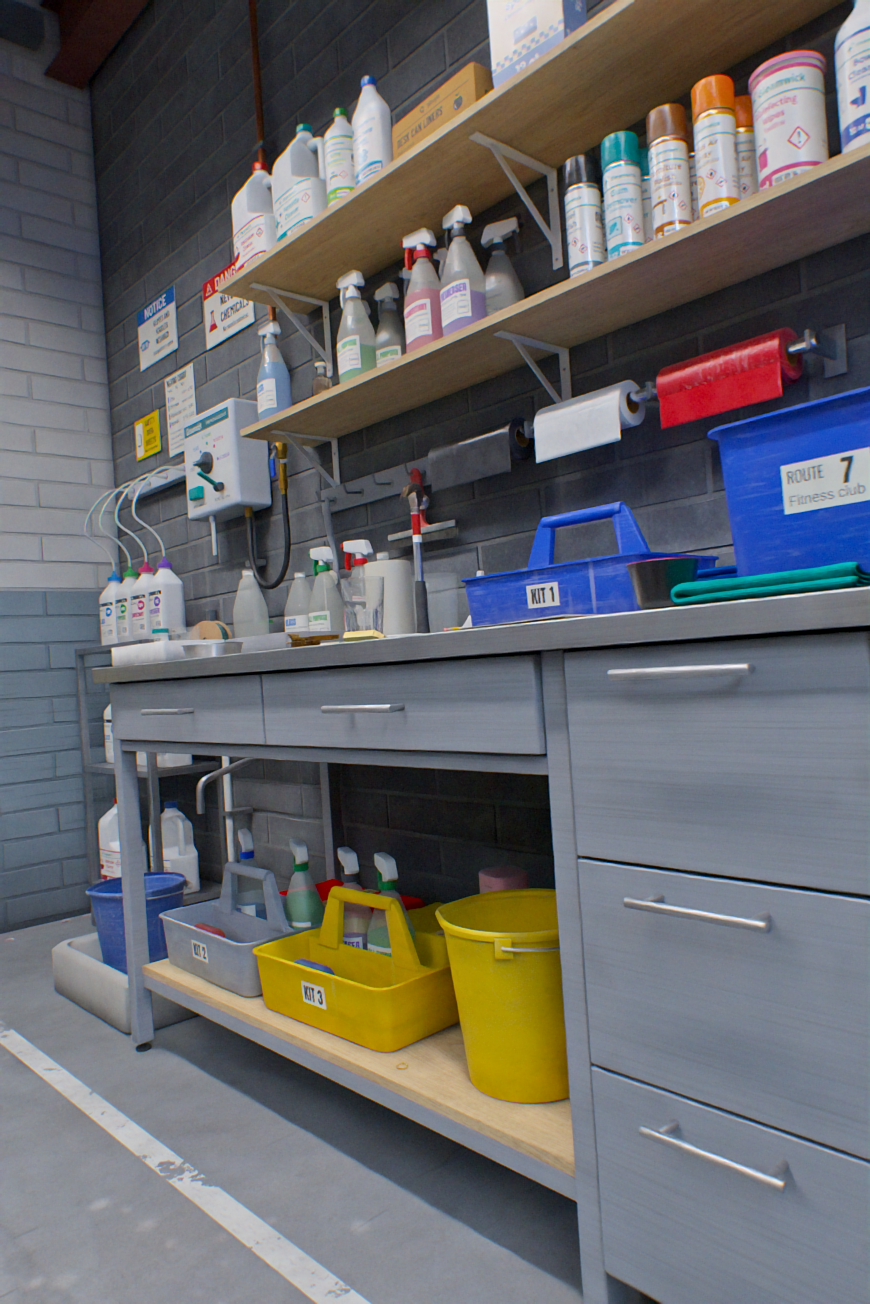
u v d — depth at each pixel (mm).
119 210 3490
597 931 1098
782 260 1549
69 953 2525
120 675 2034
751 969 950
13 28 3367
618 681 1059
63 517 3485
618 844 1069
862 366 1483
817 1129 905
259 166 2386
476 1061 1392
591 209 1623
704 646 974
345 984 1605
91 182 3627
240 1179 1562
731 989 968
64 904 3417
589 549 1906
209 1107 1833
